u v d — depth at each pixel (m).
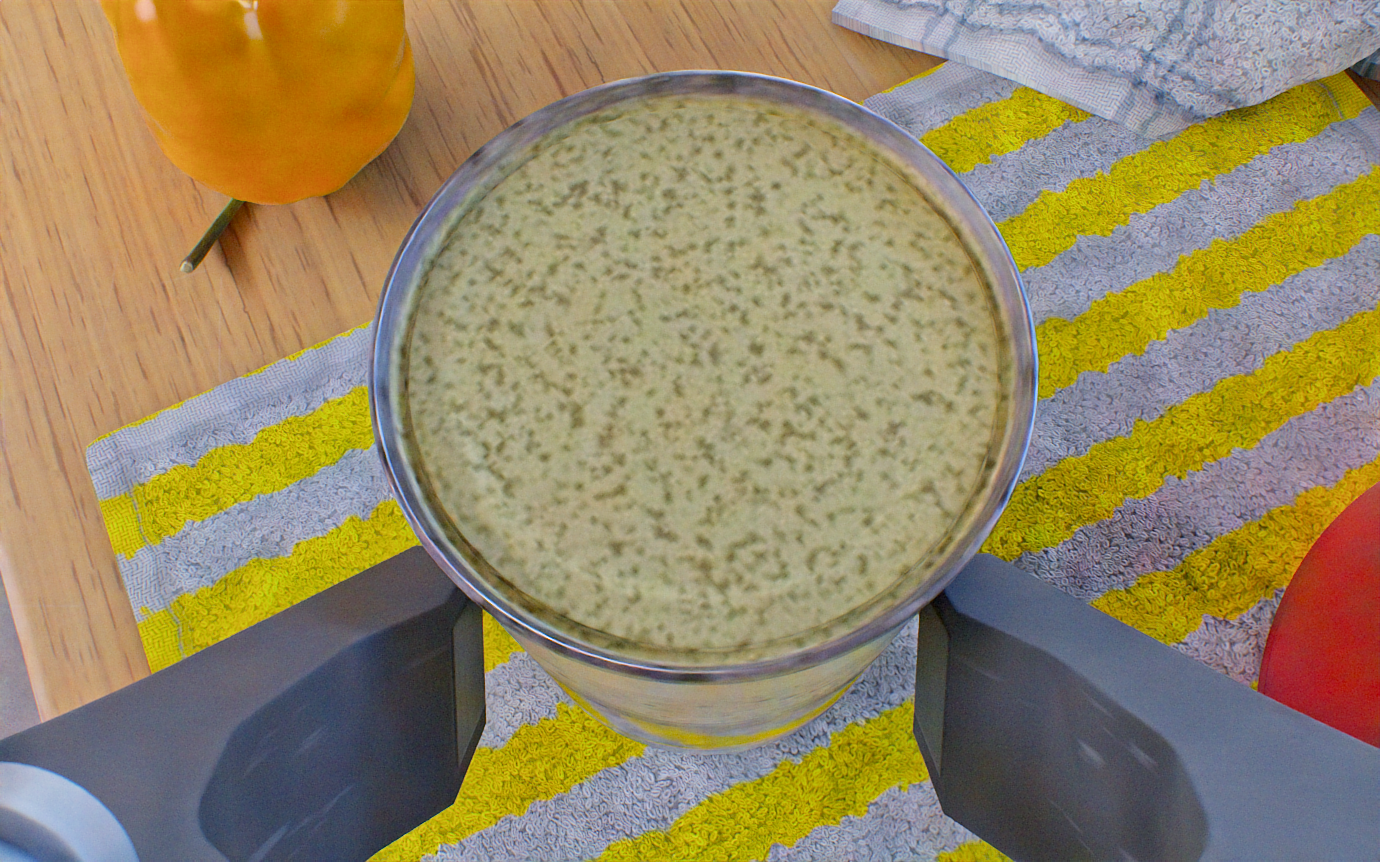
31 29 0.290
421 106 0.277
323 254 0.263
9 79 0.284
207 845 0.081
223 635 0.228
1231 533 0.228
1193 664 0.112
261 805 0.103
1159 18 0.252
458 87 0.279
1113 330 0.245
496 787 0.216
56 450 0.248
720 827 0.212
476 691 0.143
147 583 0.233
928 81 0.270
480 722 0.148
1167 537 0.229
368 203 0.268
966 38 0.265
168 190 0.271
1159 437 0.236
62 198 0.271
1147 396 0.240
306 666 0.110
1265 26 0.249
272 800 0.105
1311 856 0.080
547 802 0.215
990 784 0.124
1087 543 0.229
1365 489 0.231
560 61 0.281
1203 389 0.240
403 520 0.236
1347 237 0.252
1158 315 0.246
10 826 0.065
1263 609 0.223
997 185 0.259
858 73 0.277
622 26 0.284
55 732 0.097
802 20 0.283
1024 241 0.254
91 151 0.276
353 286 0.260
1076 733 0.110
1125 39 0.254
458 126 0.275
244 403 0.246
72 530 0.241
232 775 0.097
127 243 0.266
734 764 0.216
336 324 0.257
